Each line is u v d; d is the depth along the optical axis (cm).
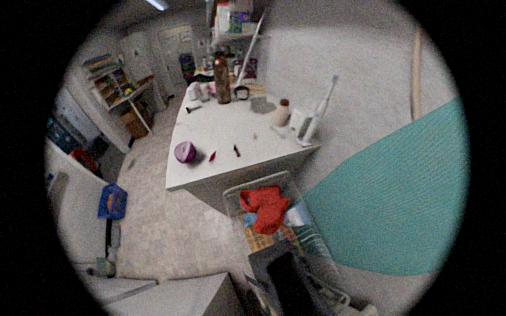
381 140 14.4
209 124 43.0
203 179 29.7
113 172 111.8
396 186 12.2
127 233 71.2
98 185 64.5
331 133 34.8
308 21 20.6
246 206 36.3
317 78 31.4
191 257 77.1
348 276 30.3
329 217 34.3
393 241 11.4
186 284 50.2
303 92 40.7
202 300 30.2
